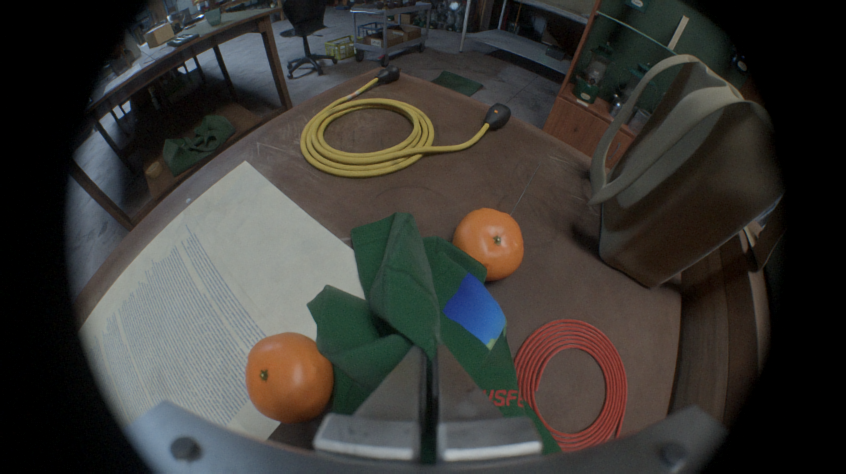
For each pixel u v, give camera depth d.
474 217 0.218
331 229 0.254
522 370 0.188
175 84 1.446
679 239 0.179
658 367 0.189
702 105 0.106
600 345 0.201
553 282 0.241
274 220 0.252
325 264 0.230
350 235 0.252
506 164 0.336
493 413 0.057
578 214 0.297
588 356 0.198
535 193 0.309
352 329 0.171
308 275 0.222
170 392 0.138
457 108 0.411
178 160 0.945
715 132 0.112
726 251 0.197
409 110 0.365
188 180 0.279
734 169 0.107
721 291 0.183
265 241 0.237
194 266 0.210
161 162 1.027
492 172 0.323
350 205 0.274
